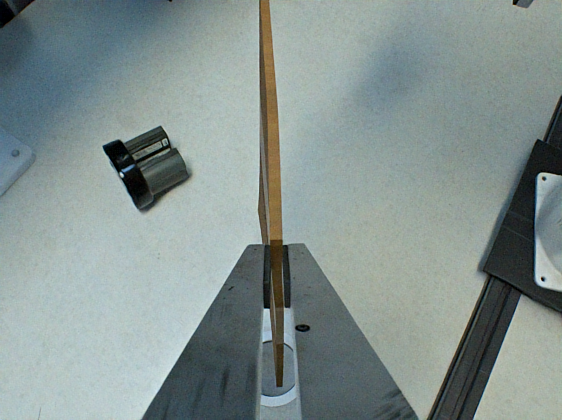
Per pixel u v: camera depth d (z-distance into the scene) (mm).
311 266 155
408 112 594
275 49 630
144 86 603
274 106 179
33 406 451
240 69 616
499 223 536
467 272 512
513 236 490
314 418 86
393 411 87
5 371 463
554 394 463
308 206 540
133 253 514
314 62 622
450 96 605
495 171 562
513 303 468
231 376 98
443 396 439
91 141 569
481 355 453
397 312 494
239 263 158
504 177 559
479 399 432
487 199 547
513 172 562
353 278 508
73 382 461
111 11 653
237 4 661
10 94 595
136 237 522
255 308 127
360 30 646
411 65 623
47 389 458
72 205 536
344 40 638
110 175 552
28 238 519
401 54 631
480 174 560
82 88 600
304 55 627
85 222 528
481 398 461
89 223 527
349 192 548
